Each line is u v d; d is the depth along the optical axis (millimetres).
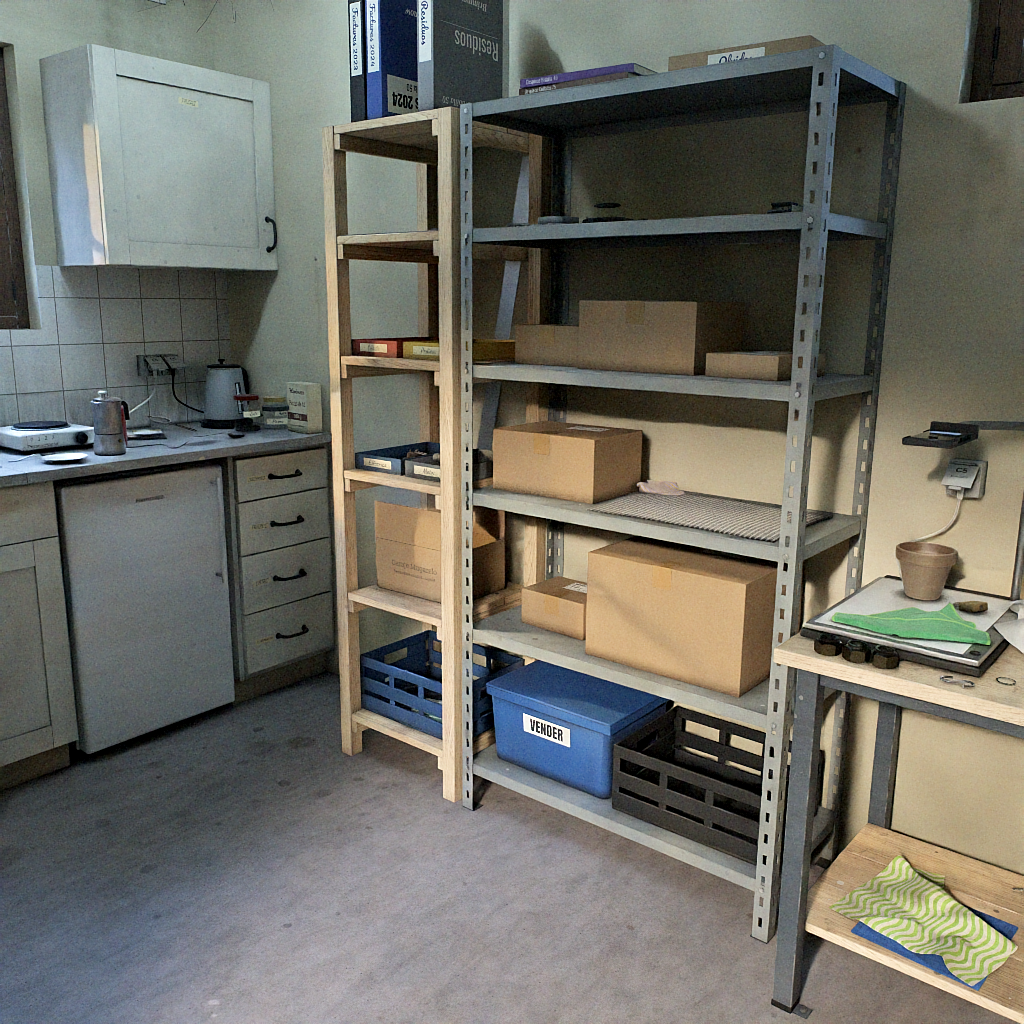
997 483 1991
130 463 2734
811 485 2248
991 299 1942
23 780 2718
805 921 1857
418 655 3065
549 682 2553
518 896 2220
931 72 1945
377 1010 1860
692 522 2086
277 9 3149
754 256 2246
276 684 3380
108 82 2808
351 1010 1860
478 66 2420
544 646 2358
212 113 3088
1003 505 1990
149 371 3329
